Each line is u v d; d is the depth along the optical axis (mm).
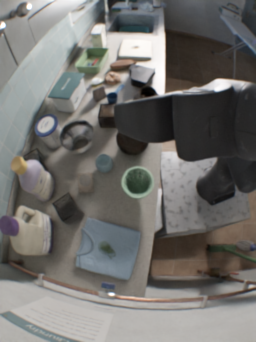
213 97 155
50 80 911
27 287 445
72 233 692
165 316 424
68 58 1036
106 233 679
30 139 824
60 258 651
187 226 825
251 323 233
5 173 660
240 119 150
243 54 2645
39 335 182
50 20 285
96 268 623
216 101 157
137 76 897
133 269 638
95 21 1284
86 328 284
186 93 154
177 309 490
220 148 177
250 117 142
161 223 1428
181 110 158
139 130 216
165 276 1311
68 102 828
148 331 310
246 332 195
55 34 788
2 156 629
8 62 218
